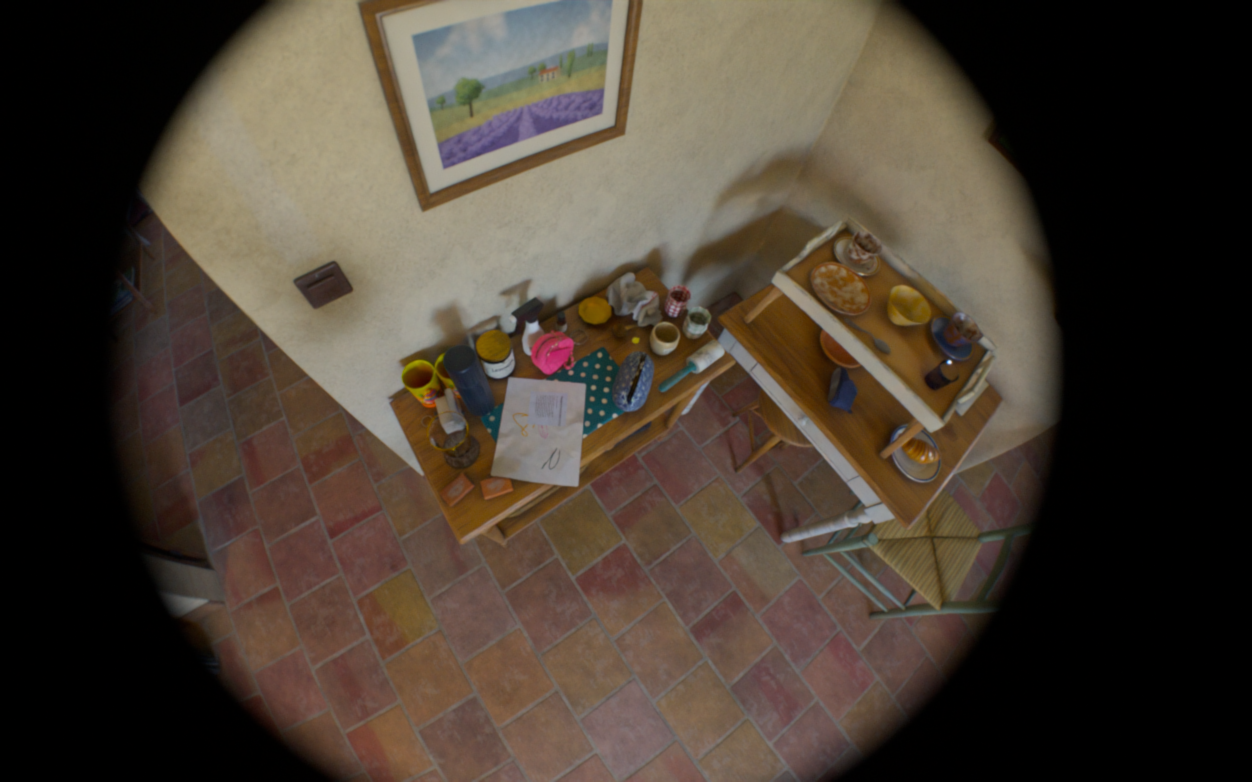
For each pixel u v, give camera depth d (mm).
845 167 1369
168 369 1920
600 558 1641
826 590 1605
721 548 1675
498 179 773
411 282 862
